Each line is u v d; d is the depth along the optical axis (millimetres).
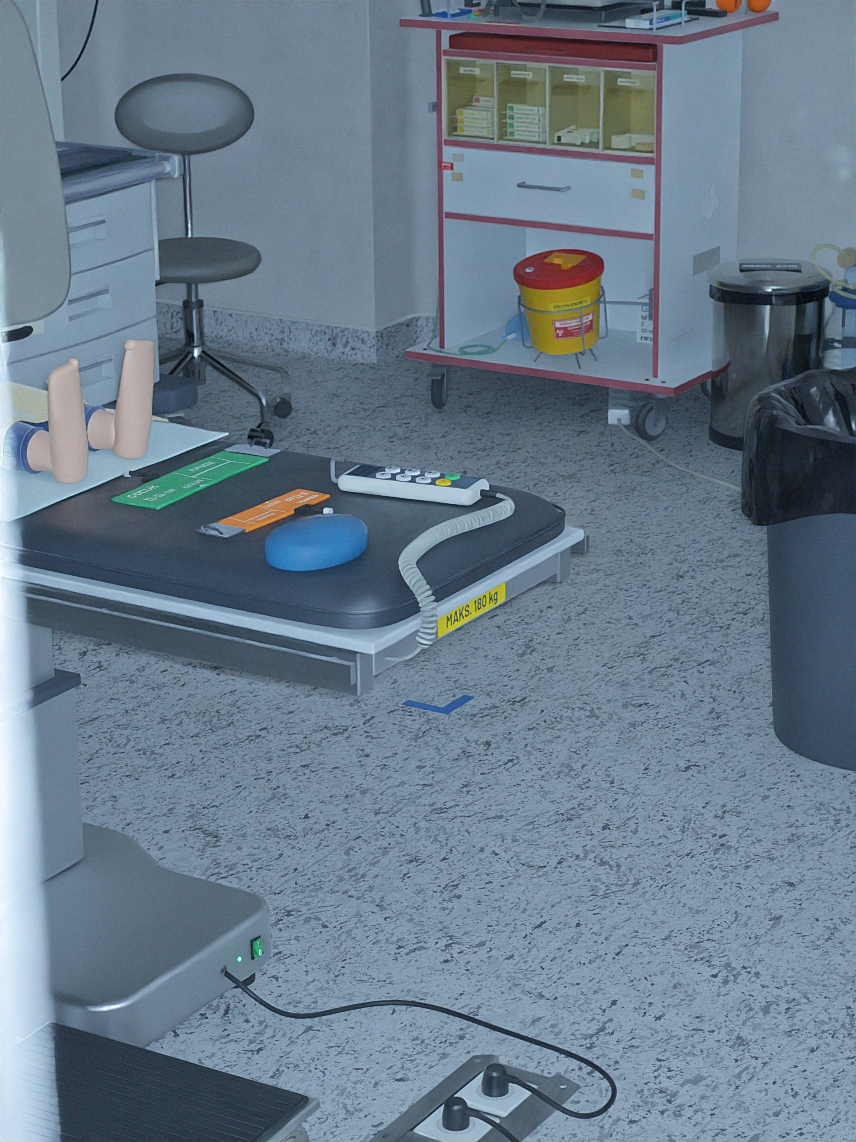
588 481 6198
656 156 6316
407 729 4741
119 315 6022
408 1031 3678
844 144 6630
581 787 4482
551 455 6410
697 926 3977
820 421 4648
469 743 4675
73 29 7347
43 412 3535
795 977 3816
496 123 6533
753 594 5417
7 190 4711
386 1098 3505
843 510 4329
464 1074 3543
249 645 3069
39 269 4801
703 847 4246
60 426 3381
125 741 4704
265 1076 3564
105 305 5991
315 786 4501
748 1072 3558
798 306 6297
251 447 3580
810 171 6700
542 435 6581
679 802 4417
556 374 6573
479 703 4857
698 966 3853
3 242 4729
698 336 6639
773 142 6733
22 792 3775
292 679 3089
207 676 5008
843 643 4449
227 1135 2997
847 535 4375
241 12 7208
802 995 3764
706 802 4416
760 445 4441
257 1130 3007
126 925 3724
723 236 6669
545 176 6495
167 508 3335
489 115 6553
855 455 4292
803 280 6282
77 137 7436
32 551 3256
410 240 7347
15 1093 194
